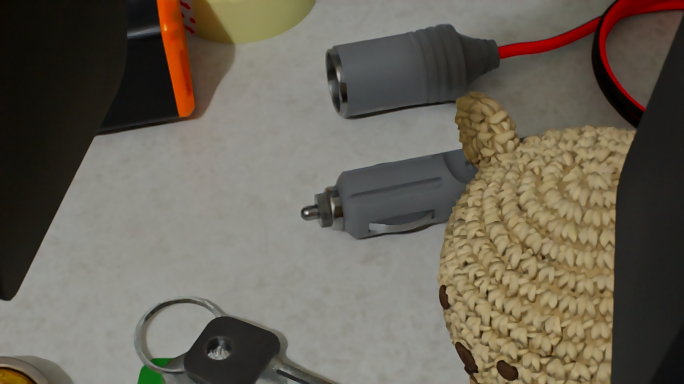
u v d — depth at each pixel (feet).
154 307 1.063
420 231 1.114
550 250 0.605
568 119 1.191
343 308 1.066
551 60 1.247
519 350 0.622
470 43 1.175
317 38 1.296
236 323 1.038
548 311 0.606
